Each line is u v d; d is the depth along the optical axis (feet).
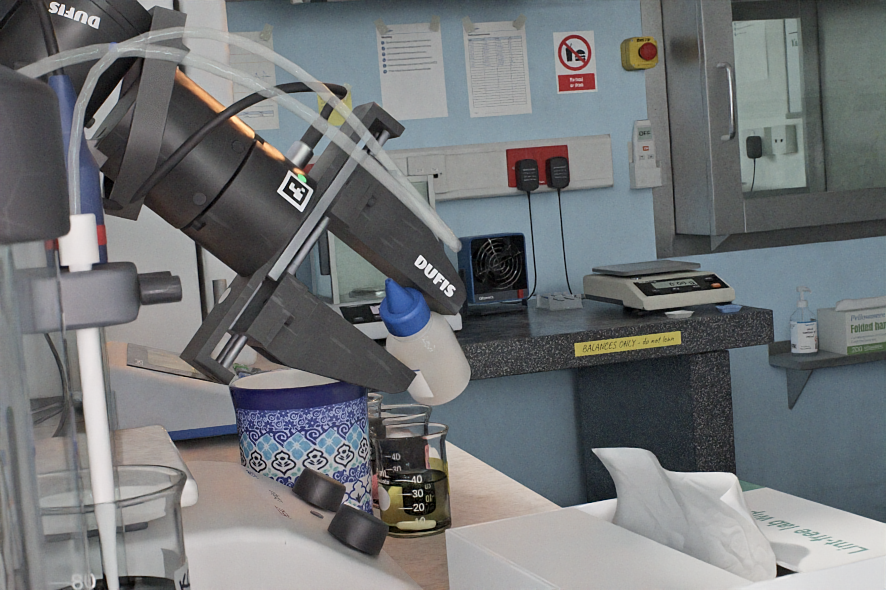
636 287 8.833
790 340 11.144
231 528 1.911
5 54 1.905
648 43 10.368
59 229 0.802
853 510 11.435
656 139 10.712
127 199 2.008
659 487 1.725
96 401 1.320
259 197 2.040
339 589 1.944
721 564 1.591
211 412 3.755
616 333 8.315
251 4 9.795
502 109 10.354
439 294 2.224
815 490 11.322
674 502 1.695
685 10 10.285
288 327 2.119
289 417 2.479
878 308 10.871
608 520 1.829
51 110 0.800
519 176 10.109
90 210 1.379
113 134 1.967
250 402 2.498
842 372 11.320
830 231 11.189
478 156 10.146
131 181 1.988
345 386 2.504
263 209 2.044
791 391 11.124
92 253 1.308
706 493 1.608
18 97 0.769
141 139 1.963
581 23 10.493
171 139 1.983
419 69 10.158
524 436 10.582
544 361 8.198
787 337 11.157
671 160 10.763
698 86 10.210
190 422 3.745
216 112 2.035
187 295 4.500
